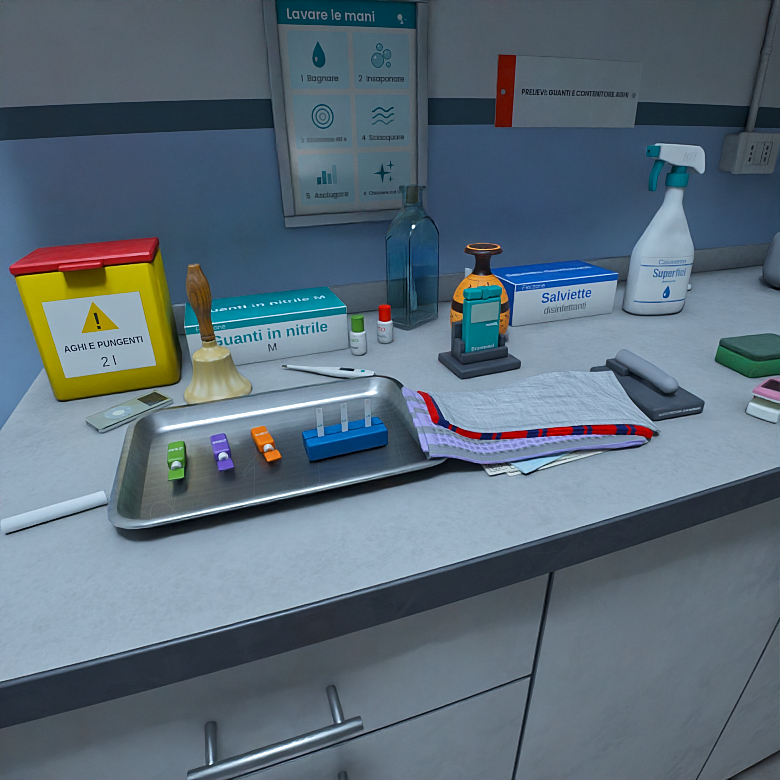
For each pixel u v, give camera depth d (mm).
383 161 821
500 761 563
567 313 845
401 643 414
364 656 406
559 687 532
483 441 490
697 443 501
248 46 700
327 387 597
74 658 302
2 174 669
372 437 496
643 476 456
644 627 537
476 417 518
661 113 949
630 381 595
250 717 394
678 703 661
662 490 437
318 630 348
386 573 362
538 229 969
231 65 704
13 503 439
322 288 812
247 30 692
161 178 735
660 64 907
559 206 963
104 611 334
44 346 581
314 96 749
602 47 860
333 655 394
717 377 636
